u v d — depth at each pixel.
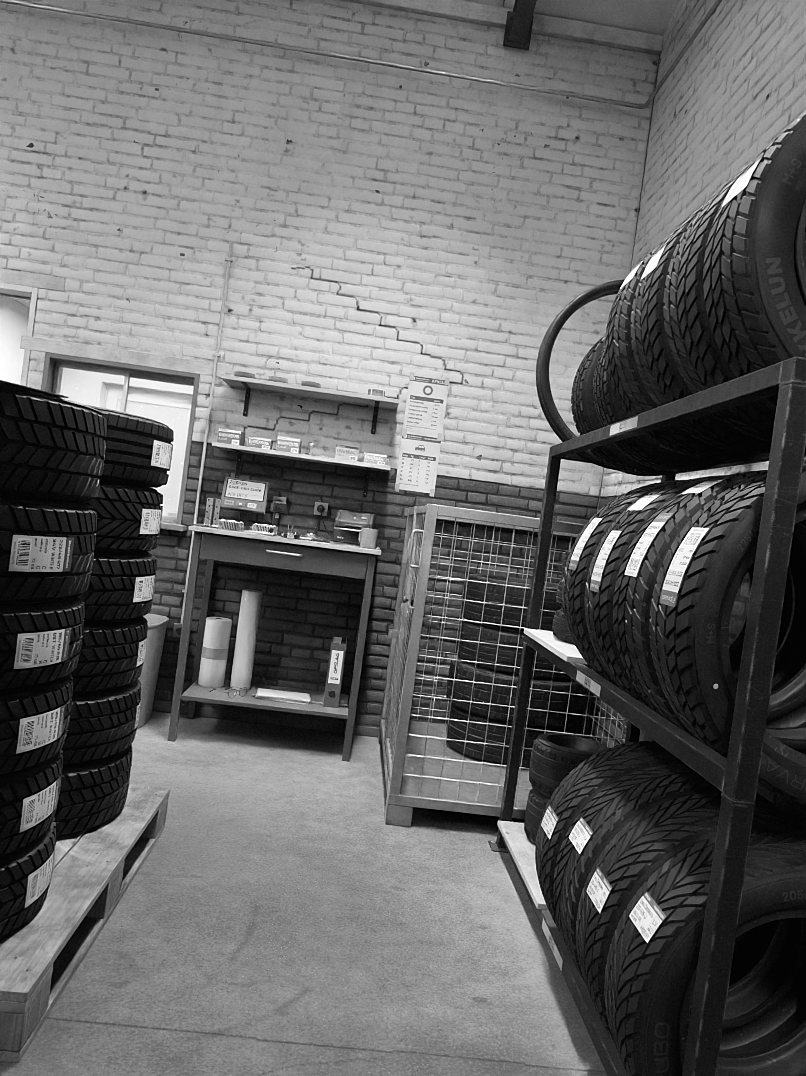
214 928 2.180
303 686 4.277
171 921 2.186
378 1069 1.706
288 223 4.214
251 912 2.292
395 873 2.673
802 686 1.915
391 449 4.274
